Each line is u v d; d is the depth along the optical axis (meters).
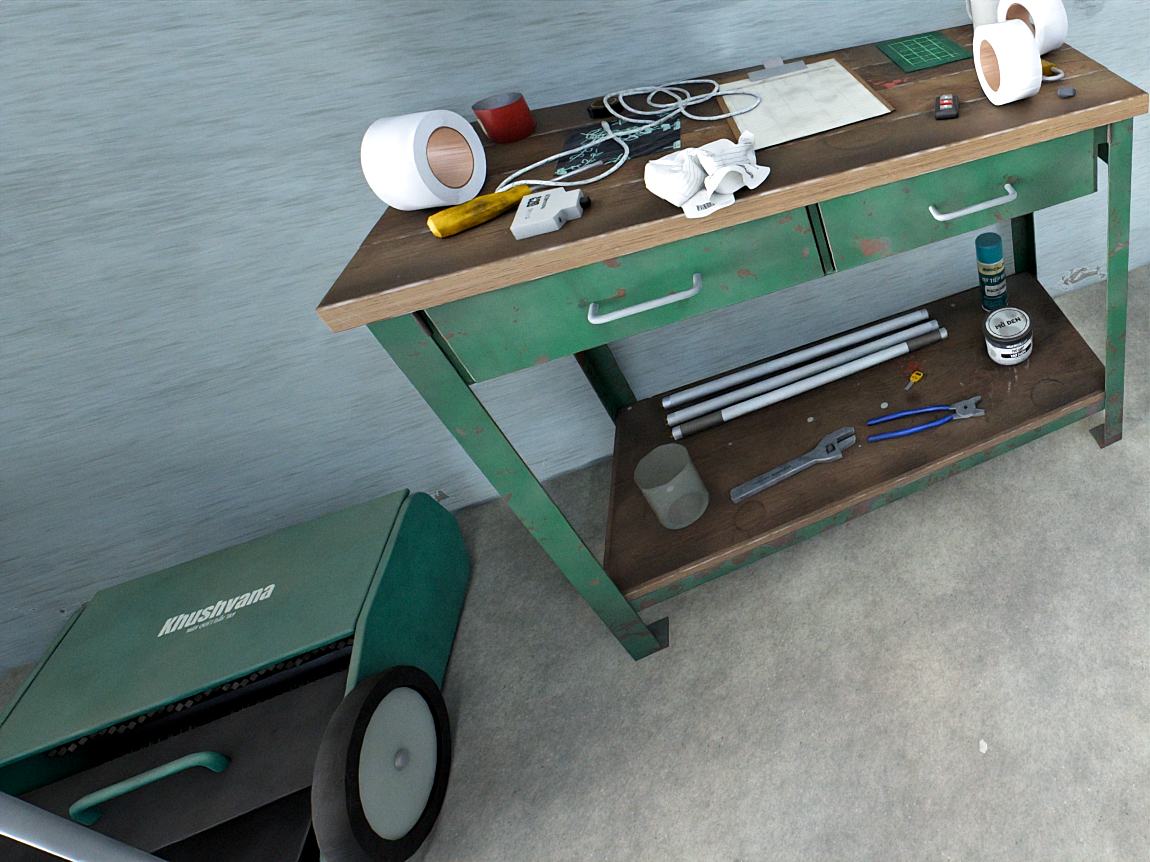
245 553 1.076
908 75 1.130
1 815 0.552
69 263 0.935
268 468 1.181
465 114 1.069
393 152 0.753
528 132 0.997
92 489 1.074
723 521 1.154
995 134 0.921
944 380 1.408
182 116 0.919
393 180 0.758
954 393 1.376
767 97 1.072
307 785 0.846
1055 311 1.574
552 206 0.779
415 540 1.134
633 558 1.103
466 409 0.795
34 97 0.846
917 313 1.560
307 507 1.243
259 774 0.858
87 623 0.984
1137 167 1.779
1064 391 1.364
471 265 0.714
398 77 1.008
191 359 1.055
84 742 0.914
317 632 0.962
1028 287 1.656
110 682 0.910
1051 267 1.812
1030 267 1.717
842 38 1.279
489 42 1.039
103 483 1.078
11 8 0.802
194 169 0.951
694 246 0.817
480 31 1.027
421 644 1.073
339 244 1.074
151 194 0.942
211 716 1.007
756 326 1.493
